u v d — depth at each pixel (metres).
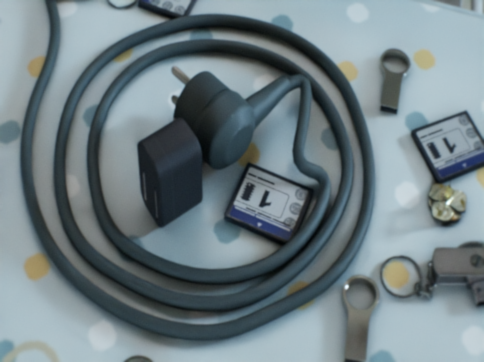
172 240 0.522
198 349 0.483
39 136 0.564
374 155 0.558
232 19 0.614
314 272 0.511
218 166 0.537
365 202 0.529
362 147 0.554
